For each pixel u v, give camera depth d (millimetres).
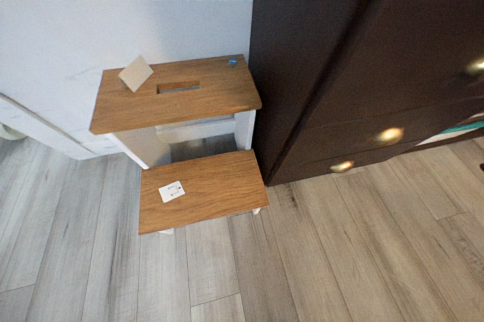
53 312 538
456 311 559
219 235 652
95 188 730
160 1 377
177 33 439
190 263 607
